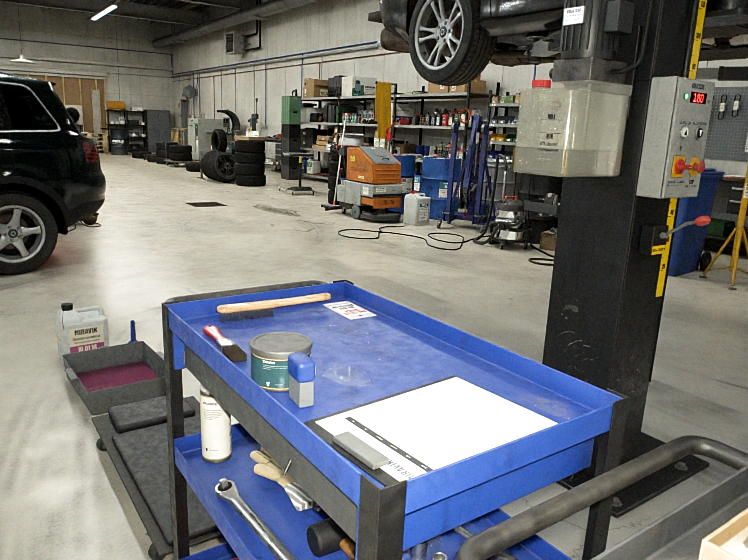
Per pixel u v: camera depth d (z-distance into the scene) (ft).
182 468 4.279
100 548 5.954
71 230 22.499
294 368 3.031
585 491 2.223
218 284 15.903
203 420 4.382
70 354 9.827
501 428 2.904
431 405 3.119
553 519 2.101
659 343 12.687
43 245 16.346
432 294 15.786
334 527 3.506
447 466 2.341
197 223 25.260
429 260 19.900
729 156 24.095
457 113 33.650
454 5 12.635
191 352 4.056
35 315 12.832
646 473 2.424
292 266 18.267
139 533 6.201
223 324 4.271
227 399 3.573
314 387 3.304
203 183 41.689
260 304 4.388
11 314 12.829
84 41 73.085
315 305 4.815
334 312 4.653
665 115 6.228
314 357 3.732
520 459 2.603
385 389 3.316
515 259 20.623
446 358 3.805
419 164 39.514
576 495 2.196
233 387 3.266
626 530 6.563
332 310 4.702
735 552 2.022
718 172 19.026
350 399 3.176
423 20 13.560
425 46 13.672
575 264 7.339
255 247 20.843
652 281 7.201
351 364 3.646
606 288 7.018
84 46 73.079
